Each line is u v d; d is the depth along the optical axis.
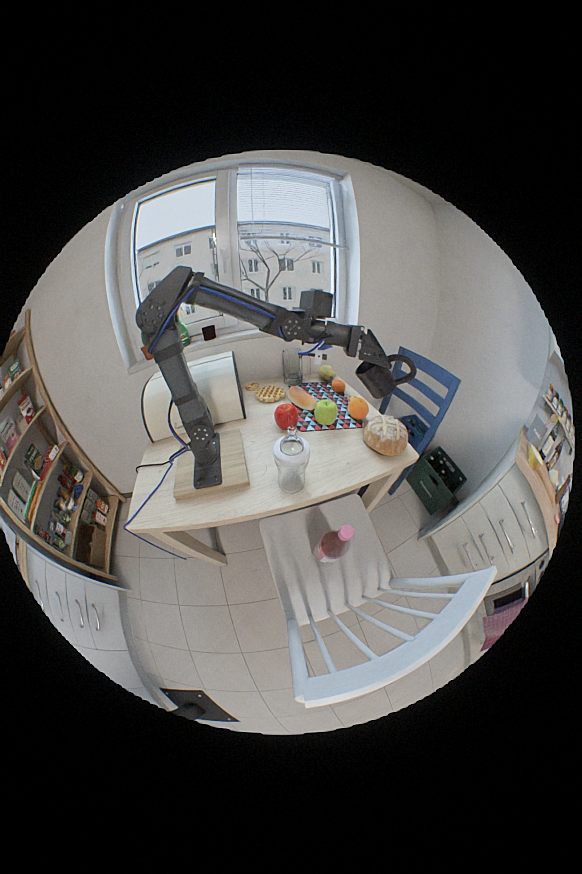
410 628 0.396
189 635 0.460
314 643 0.476
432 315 0.717
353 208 0.226
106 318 0.356
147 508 0.358
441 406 0.594
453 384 0.499
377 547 0.509
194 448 0.374
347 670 0.077
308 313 0.279
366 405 0.530
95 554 0.572
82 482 0.679
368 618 0.230
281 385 0.781
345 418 0.588
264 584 0.768
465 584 0.116
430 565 0.672
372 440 0.452
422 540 0.821
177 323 0.228
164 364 0.244
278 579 0.464
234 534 0.998
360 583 0.423
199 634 0.482
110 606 0.312
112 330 0.412
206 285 0.179
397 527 0.937
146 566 0.747
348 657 0.365
